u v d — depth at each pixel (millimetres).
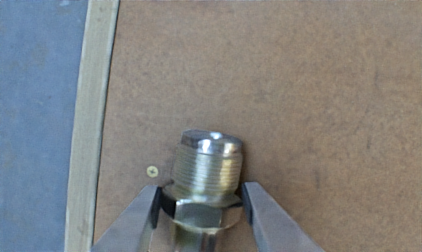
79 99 206
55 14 1103
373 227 203
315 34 194
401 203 200
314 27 194
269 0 194
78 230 215
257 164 204
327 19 193
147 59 202
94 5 200
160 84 202
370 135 198
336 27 193
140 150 207
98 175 213
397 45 192
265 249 135
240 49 198
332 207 203
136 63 202
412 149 197
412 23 190
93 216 214
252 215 169
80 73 205
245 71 199
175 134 205
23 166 1161
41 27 1110
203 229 176
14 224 1186
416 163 198
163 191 188
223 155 172
